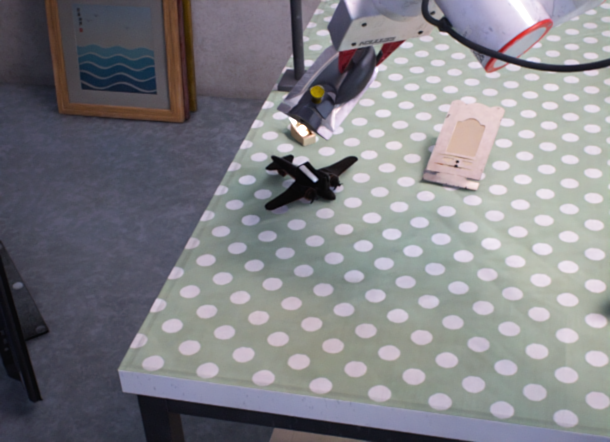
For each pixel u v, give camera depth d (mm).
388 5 1032
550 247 1165
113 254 2577
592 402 955
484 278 1122
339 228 1216
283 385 992
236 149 3001
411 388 981
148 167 2935
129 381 1028
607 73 1533
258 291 1119
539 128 1400
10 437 2054
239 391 998
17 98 3349
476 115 1327
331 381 994
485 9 917
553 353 1014
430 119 1435
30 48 3349
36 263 2558
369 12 1061
